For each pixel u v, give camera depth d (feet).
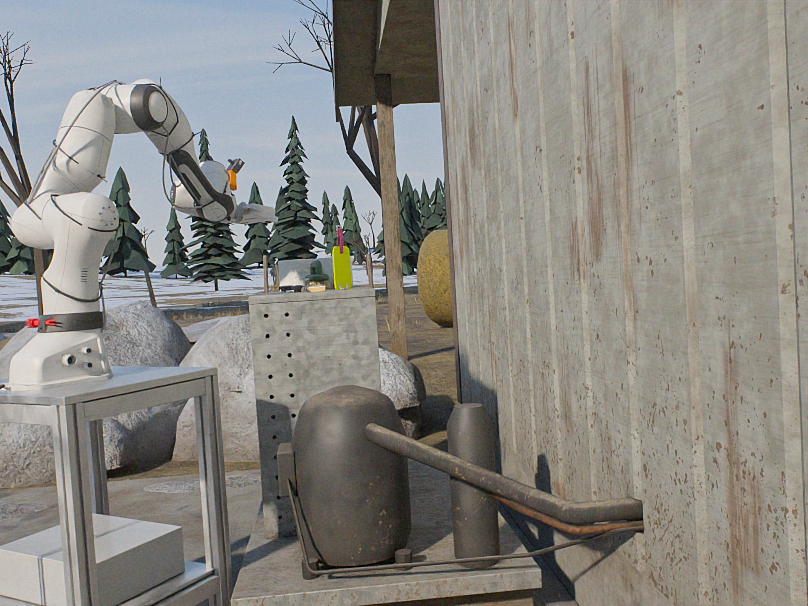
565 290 5.454
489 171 7.695
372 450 5.261
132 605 4.941
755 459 3.089
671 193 3.687
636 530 4.370
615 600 4.870
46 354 4.920
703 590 3.648
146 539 5.219
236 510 8.553
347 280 6.878
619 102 4.287
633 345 4.332
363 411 5.321
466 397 9.962
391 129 22.588
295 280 8.033
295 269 8.028
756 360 3.035
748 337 3.082
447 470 4.964
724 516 3.371
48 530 5.555
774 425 2.939
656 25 3.730
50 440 10.551
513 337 7.127
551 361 5.923
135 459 11.035
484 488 4.944
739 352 3.158
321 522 5.286
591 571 5.315
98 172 5.324
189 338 34.022
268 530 6.169
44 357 4.901
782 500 2.918
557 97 5.349
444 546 5.746
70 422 4.430
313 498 5.310
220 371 11.483
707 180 3.328
